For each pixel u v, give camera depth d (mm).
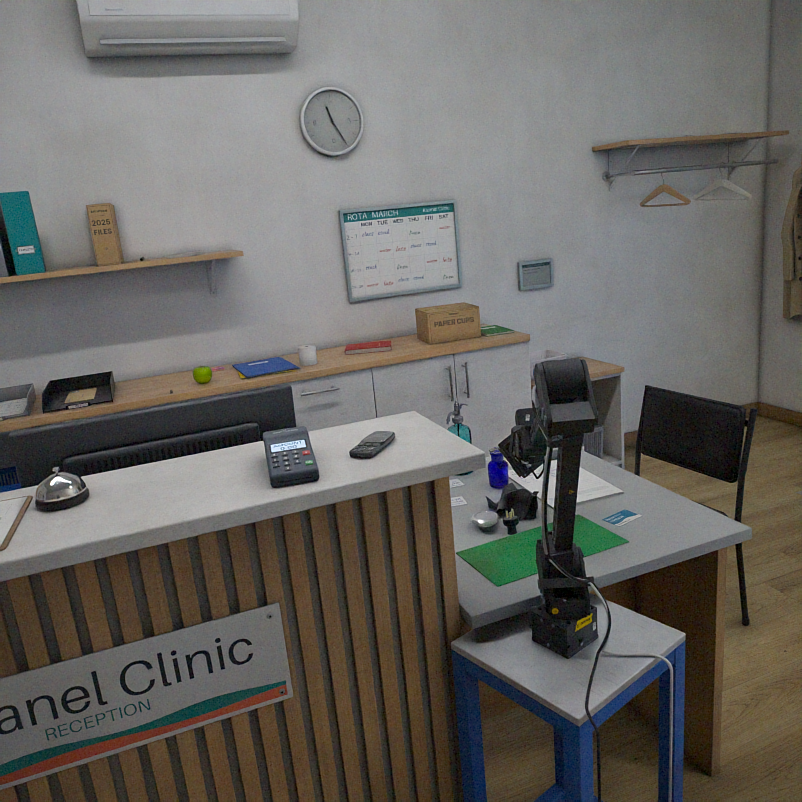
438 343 3327
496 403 3363
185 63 3005
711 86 4008
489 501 1851
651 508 1775
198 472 1274
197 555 1220
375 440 1313
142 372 3197
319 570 1293
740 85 4080
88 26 2689
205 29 2849
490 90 3530
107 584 1173
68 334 3053
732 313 4407
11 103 2806
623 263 4032
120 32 2747
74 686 1166
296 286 3374
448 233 3595
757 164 3891
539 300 3879
